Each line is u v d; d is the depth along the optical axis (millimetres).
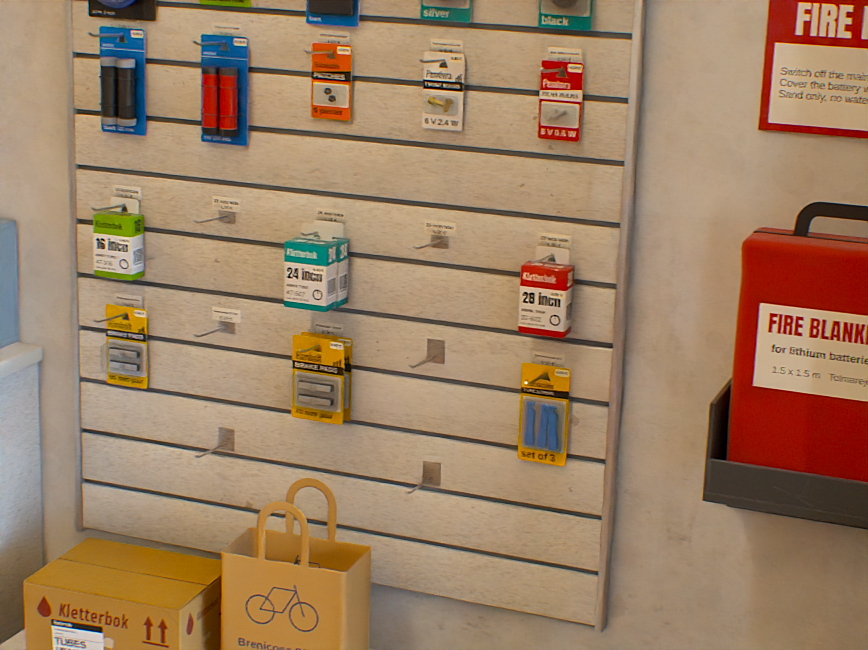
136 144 3059
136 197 3081
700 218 2744
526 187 2808
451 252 2883
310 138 2930
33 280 3244
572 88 2729
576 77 2723
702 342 2790
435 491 3010
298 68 2908
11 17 3128
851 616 2805
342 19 2847
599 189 2763
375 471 3034
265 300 3047
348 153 2911
